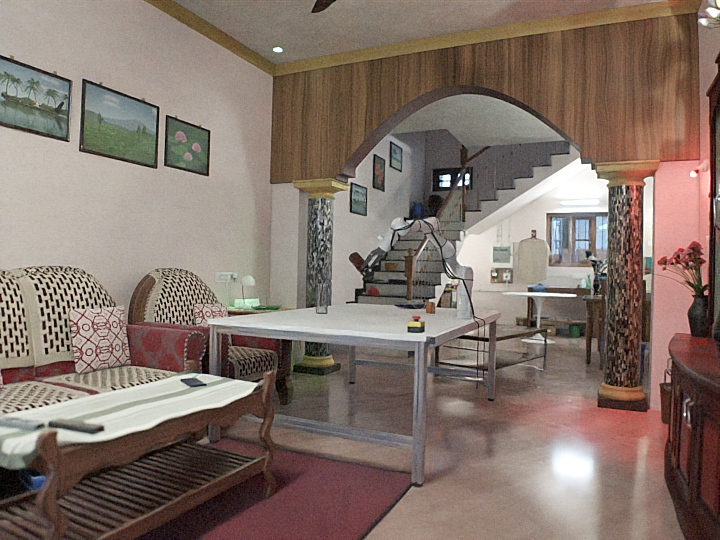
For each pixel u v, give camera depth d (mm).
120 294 3616
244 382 2296
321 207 5017
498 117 6769
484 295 9354
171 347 2921
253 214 5015
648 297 5770
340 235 6707
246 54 4801
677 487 2177
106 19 3439
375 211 7734
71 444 1435
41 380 2573
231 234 4720
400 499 2261
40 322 2667
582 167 8493
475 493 2333
